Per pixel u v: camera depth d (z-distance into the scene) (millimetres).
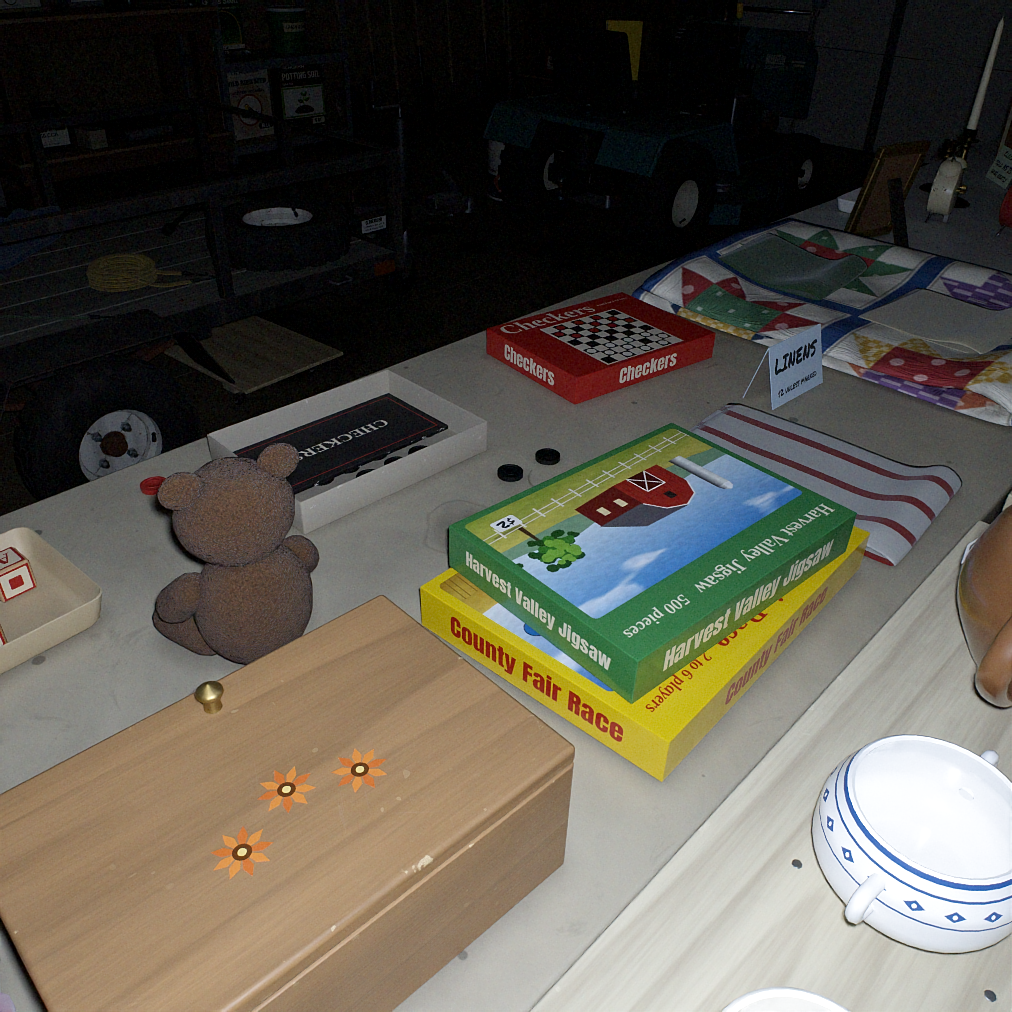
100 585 845
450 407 1095
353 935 456
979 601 536
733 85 4239
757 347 1356
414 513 960
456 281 3682
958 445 1119
